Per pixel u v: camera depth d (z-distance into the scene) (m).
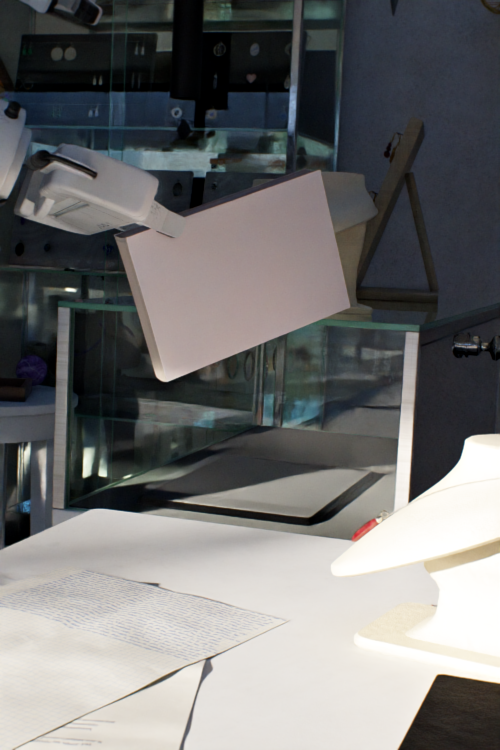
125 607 0.865
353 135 2.832
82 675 0.726
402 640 0.801
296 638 0.820
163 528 1.111
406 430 1.125
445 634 0.799
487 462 0.770
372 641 0.799
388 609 0.895
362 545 0.804
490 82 2.717
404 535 0.768
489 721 0.475
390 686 0.739
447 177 2.769
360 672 0.760
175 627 0.824
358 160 2.834
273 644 0.805
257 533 1.108
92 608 0.853
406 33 2.769
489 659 0.772
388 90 2.795
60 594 0.886
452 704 0.491
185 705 0.692
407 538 0.764
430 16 2.747
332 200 1.218
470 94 2.734
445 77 2.749
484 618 0.787
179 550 1.035
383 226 1.670
